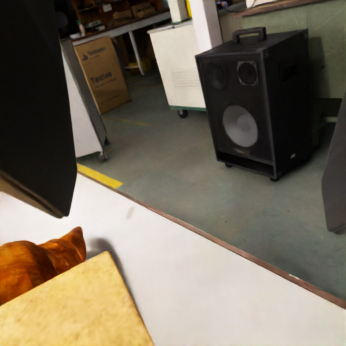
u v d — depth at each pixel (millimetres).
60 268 163
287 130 1415
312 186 1423
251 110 1390
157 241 199
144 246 198
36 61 53
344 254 1059
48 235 239
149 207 234
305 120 1482
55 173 61
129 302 67
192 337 136
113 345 59
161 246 193
